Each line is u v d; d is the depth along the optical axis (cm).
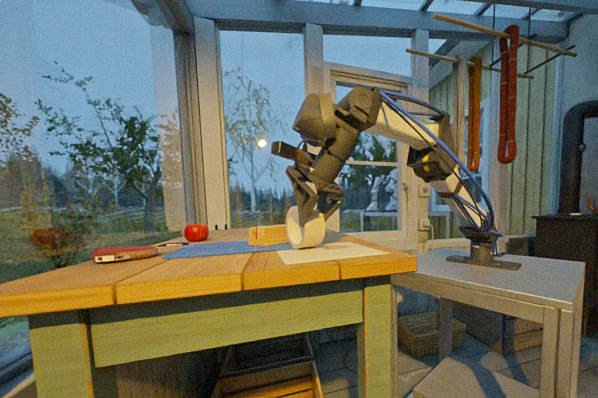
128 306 33.2
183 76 117.5
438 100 373.2
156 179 707.8
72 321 30.7
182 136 120.3
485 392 75.8
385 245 159.8
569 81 199.5
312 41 136.4
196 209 123.3
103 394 34.0
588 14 185.8
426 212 168.5
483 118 309.0
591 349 138.8
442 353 104.7
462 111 139.2
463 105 138.8
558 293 46.4
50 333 30.1
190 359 97.3
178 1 99.9
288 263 38.6
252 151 2040.0
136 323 33.7
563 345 43.0
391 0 147.4
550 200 218.1
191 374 97.6
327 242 64.3
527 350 139.0
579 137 169.4
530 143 243.5
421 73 159.4
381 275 40.5
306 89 140.1
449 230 364.2
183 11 105.0
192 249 53.8
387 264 40.4
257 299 38.5
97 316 32.2
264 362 127.0
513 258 79.5
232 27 128.8
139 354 34.0
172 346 35.3
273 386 96.7
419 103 48.7
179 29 114.9
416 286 65.1
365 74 147.0
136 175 651.3
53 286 28.4
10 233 312.2
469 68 146.4
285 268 35.4
